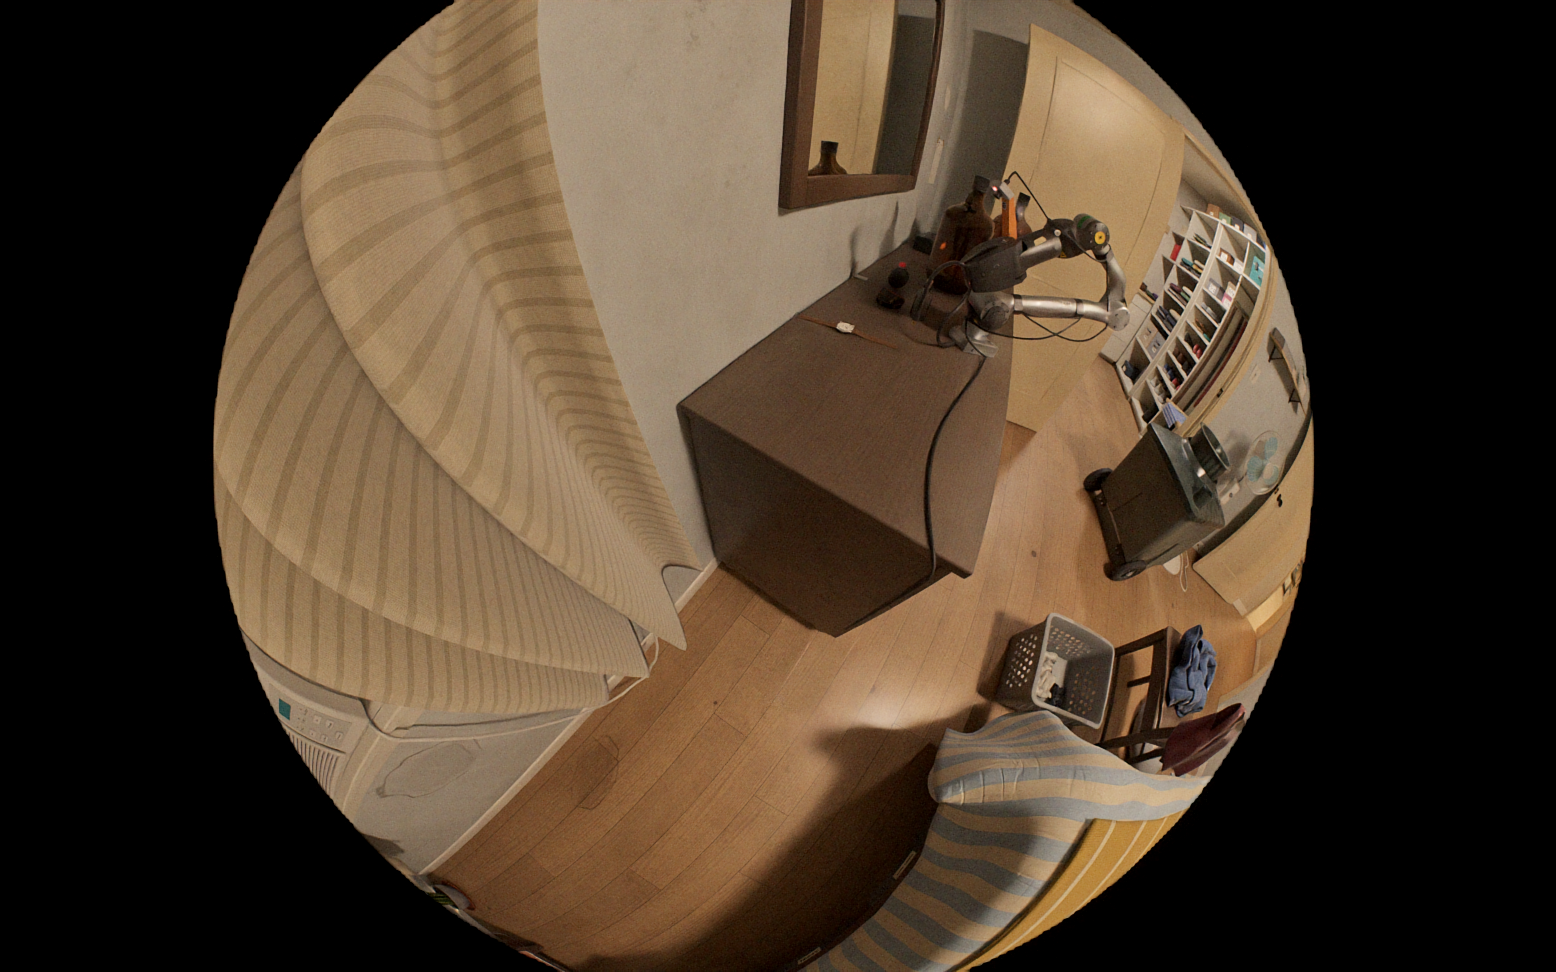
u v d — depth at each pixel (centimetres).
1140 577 105.5
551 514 15.6
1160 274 162.3
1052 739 44.4
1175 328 134.9
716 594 109.7
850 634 102.1
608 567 23.1
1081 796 23.2
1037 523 128.4
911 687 90.3
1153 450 91.3
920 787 68.9
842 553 52.9
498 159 10.1
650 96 20.2
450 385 8.7
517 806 55.3
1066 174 70.5
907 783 70.3
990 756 46.5
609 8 9.7
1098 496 132.5
